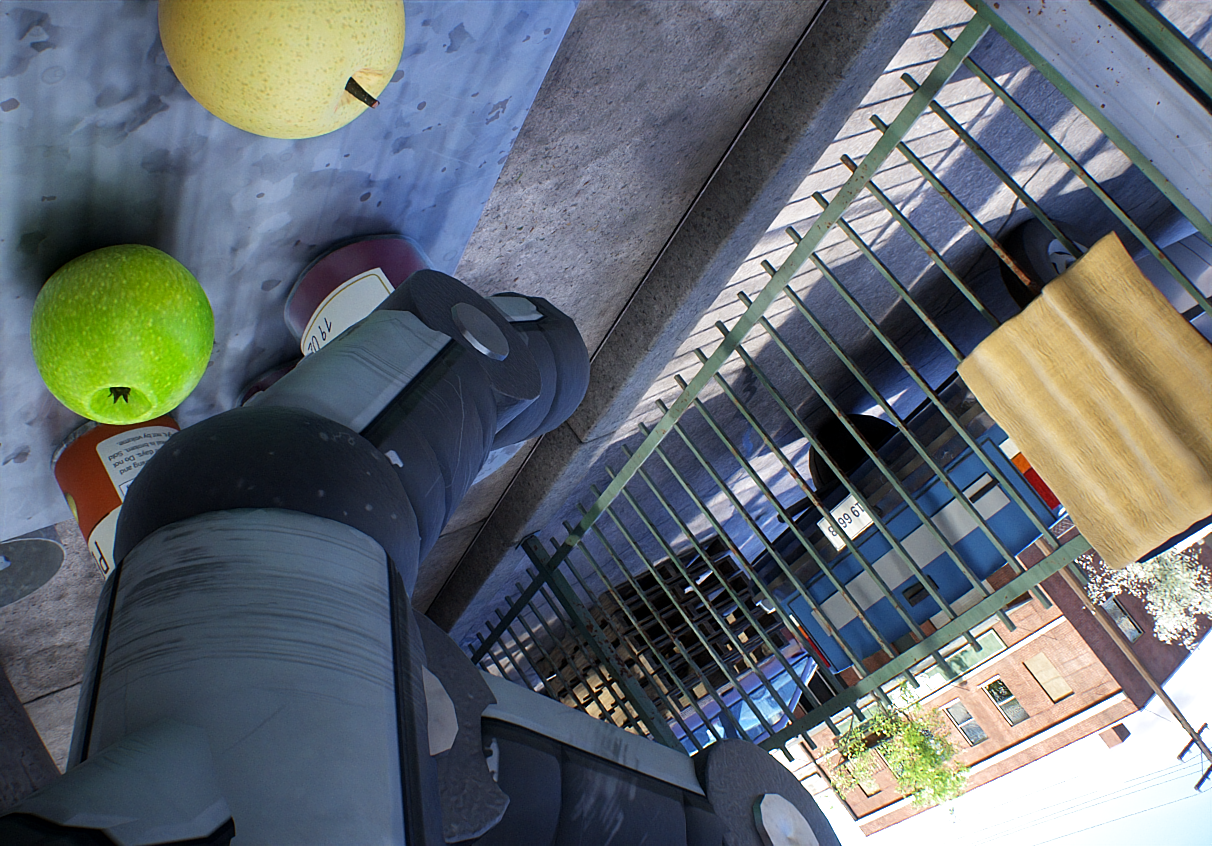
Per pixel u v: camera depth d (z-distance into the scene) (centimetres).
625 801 6.3
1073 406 206.8
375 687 5.2
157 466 6.3
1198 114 168.9
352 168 51.4
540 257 243.3
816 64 225.7
